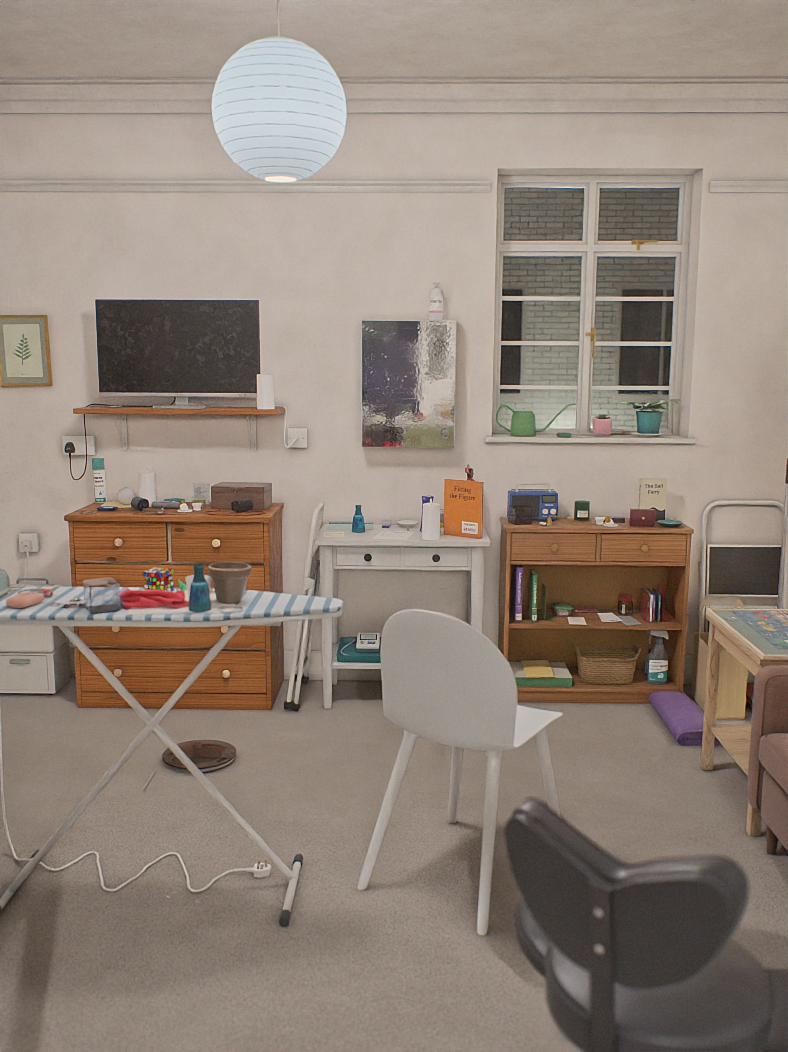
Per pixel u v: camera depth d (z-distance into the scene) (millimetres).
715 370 4487
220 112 2718
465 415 4546
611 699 4443
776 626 3434
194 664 4311
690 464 4561
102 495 4546
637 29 3590
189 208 4418
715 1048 1540
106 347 4367
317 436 4578
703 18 3472
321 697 4509
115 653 4310
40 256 4468
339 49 3836
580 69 4083
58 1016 2309
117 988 2413
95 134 4374
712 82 4218
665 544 4304
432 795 3495
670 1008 1584
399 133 4344
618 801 3454
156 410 4318
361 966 2505
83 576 4255
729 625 3428
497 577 4672
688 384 4545
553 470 4580
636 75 4164
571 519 4400
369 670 4745
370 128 4343
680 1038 1537
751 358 4474
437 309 4371
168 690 4334
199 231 4434
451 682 2678
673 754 3871
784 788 2757
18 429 4604
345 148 4360
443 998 2381
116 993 2394
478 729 2681
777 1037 1757
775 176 4339
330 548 4233
